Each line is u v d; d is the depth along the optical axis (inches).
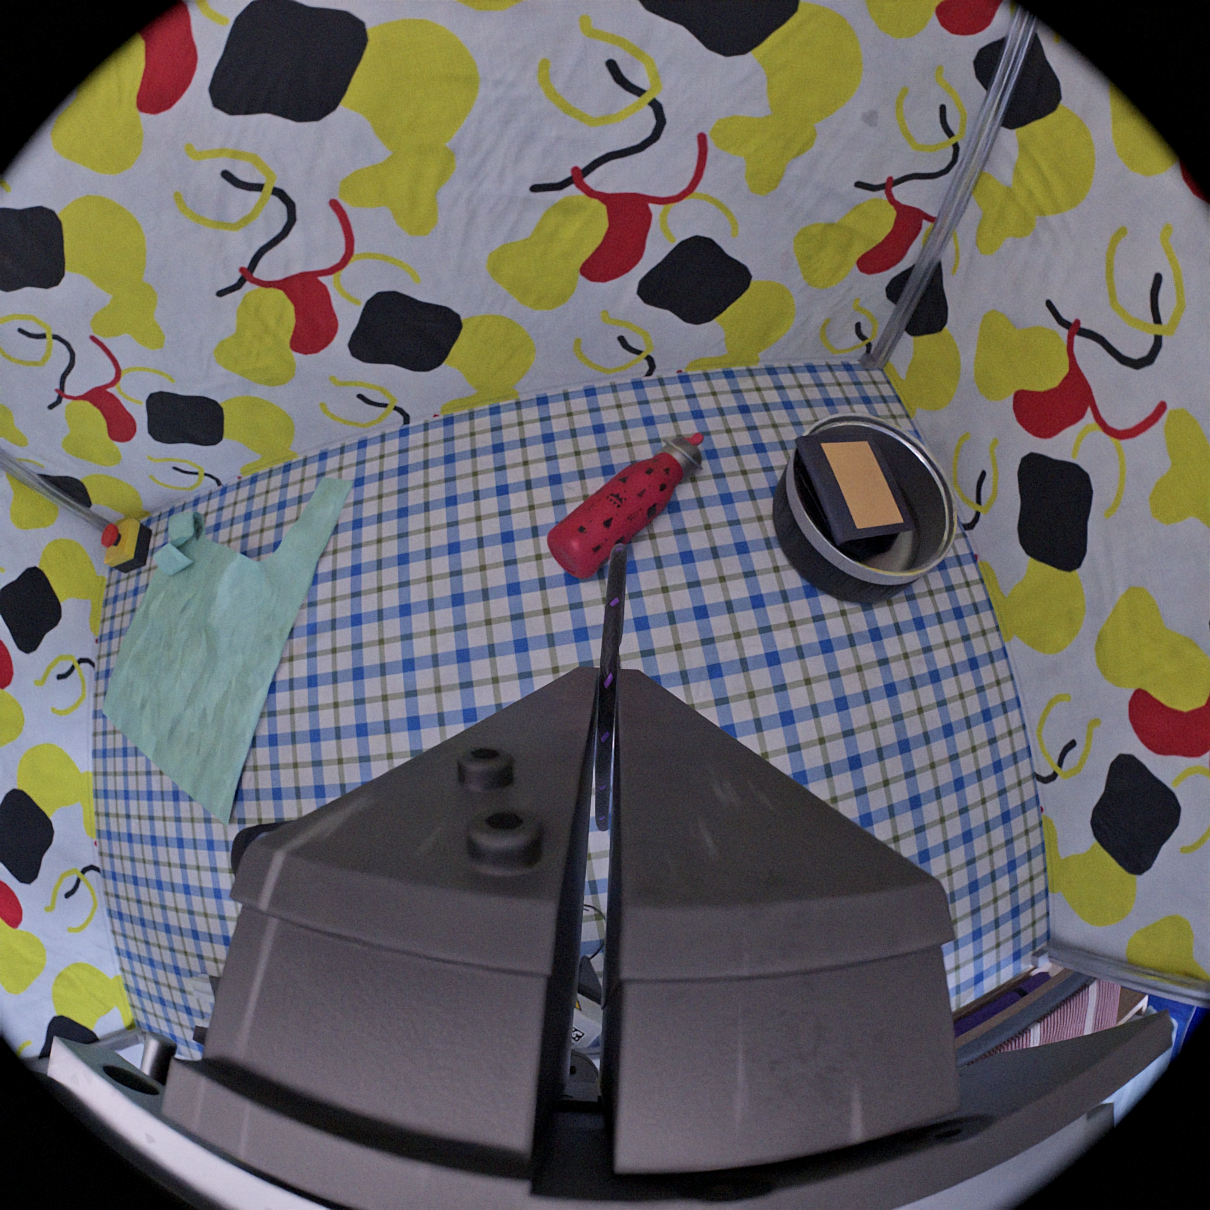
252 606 22.21
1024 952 14.72
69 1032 9.43
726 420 24.40
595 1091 2.12
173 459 21.83
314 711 20.75
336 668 21.35
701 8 7.62
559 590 21.94
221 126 7.90
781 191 14.99
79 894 15.50
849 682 19.92
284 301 15.89
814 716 19.59
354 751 20.11
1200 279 4.82
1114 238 7.47
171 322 14.23
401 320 18.88
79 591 21.49
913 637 20.32
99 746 20.47
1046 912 15.22
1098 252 8.48
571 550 19.34
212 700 20.52
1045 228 10.30
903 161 12.76
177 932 17.03
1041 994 25.53
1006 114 8.53
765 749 19.32
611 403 25.07
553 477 23.78
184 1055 14.23
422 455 24.74
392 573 22.68
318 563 23.14
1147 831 10.12
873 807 18.16
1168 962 6.87
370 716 20.58
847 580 18.73
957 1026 31.08
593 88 10.57
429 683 20.93
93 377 14.35
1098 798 13.25
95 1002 12.57
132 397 16.68
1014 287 13.42
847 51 8.46
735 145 12.99
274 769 19.93
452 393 24.12
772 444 23.82
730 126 12.19
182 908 17.52
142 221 9.47
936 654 19.99
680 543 22.34
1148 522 10.30
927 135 11.24
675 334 22.79
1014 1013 25.40
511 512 23.30
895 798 18.18
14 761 13.92
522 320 20.51
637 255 17.96
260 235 12.62
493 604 21.91
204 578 23.30
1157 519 9.85
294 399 21.31
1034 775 17.64
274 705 20.92
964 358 18.29
